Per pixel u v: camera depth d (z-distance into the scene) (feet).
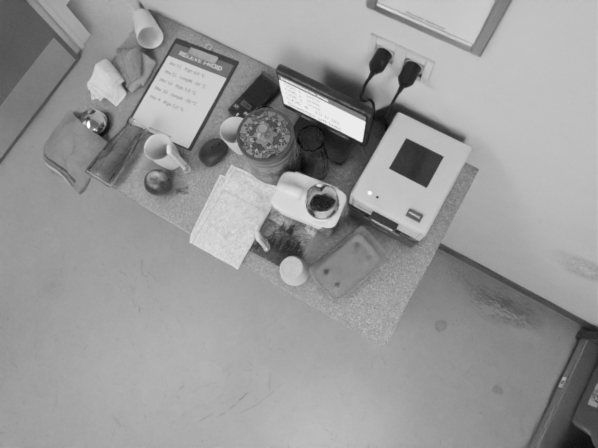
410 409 6.211
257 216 3.822
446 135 3.281
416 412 6.196
